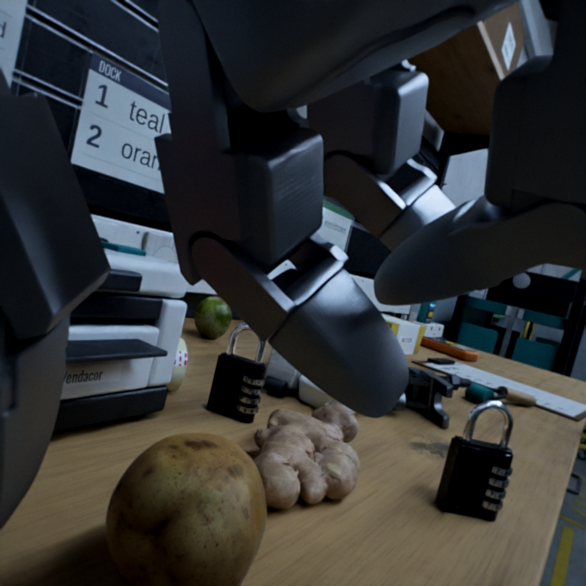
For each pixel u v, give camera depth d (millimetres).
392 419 606
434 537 342
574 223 88
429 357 1250
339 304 109
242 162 93
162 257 789
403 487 412
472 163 2260
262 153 93
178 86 89
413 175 158
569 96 80
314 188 107
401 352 115
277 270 1076
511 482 490
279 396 585
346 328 107
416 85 135
